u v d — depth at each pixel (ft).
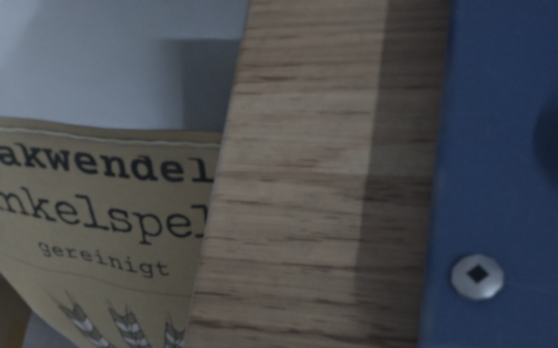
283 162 0.773
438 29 0.773
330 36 0.808
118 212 2.102
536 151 0.626
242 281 0.741
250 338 0.719
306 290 0.719
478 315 0.594
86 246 2.261
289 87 0.801
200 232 2.058
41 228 2.284
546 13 0.665
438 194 0.640
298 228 0.743
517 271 0.597
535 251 0.598
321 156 0.763
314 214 0.743
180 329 2.435
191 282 2.220
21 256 2.467
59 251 2.335
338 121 0.771
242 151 0.791
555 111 0.632
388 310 0.689
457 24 0.689
